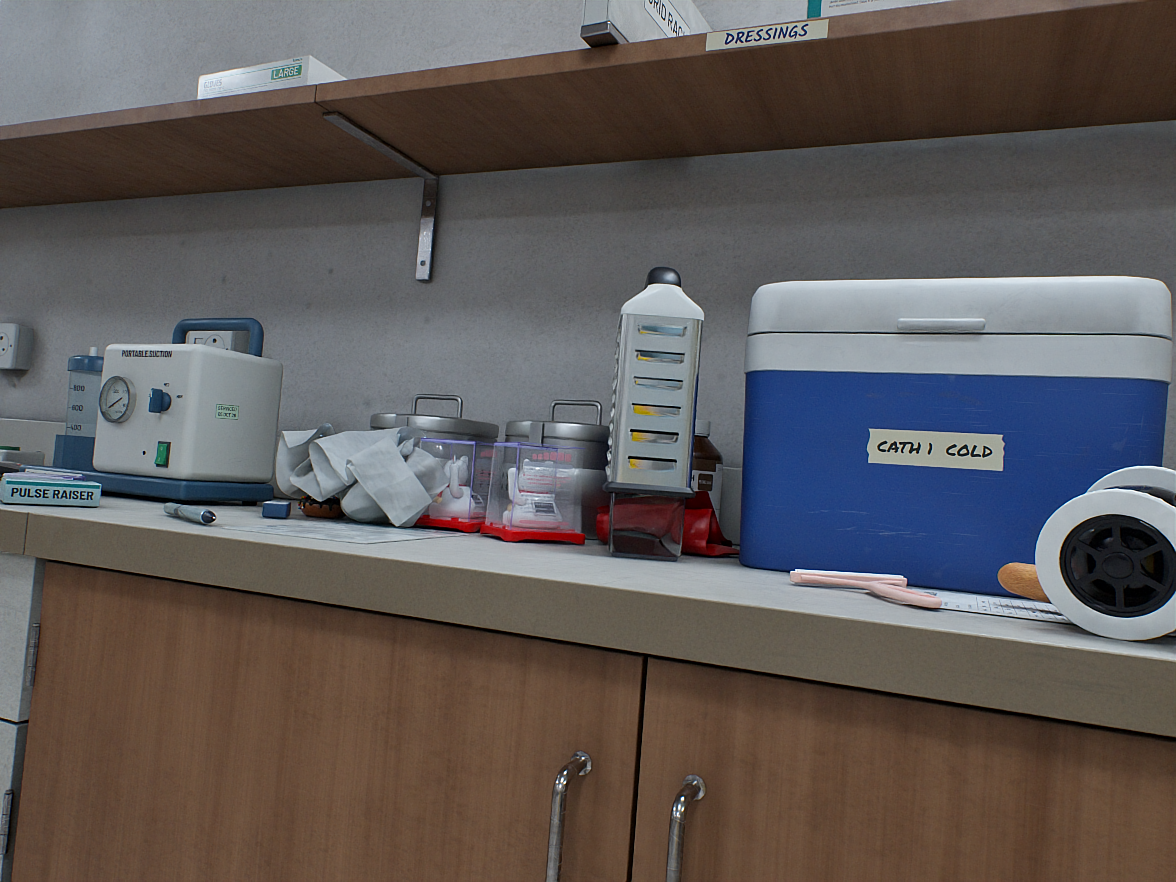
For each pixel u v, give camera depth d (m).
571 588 0.600
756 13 1.214
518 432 1.062
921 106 1.016
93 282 1.690
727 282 1.200
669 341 0.826
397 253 1.418
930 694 0.508
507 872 0.624
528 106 1.101
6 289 1.788
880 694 0.537
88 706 0.796
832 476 0.792
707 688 0.578
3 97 1.841
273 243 1.521
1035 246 1.055
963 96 0.983
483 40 1.386
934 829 0.519
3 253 1.801
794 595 0.623
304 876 0.691
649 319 0.827
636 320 0.827
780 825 0.554
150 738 0.764
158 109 1.250
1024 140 1.069
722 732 0.572
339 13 1.504
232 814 0.723
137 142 1.343
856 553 0.780
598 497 1.037
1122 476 0.617
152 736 0.764
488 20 1.385
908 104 1.013
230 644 0.738
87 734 0.794
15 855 0.818
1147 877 0.477
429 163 1.335
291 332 1.490
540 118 1.135
